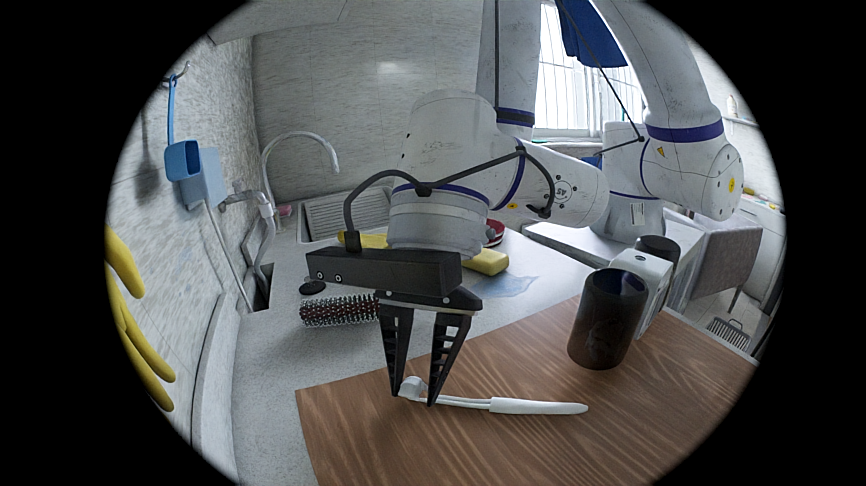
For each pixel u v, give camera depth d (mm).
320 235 1147
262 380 295
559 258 562
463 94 282
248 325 403
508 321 397
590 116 1916
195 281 314
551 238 624
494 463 198
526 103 395
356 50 1084
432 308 280
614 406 236
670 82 282
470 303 256
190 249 320
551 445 208
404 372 318
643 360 287
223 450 164
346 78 1131
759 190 1419
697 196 359
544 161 300
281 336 381
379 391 290
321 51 1019
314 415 253
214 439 163
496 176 288
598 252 542
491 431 234
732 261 1085
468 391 286
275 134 1105
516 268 538
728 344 261
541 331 368
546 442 213
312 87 1085
